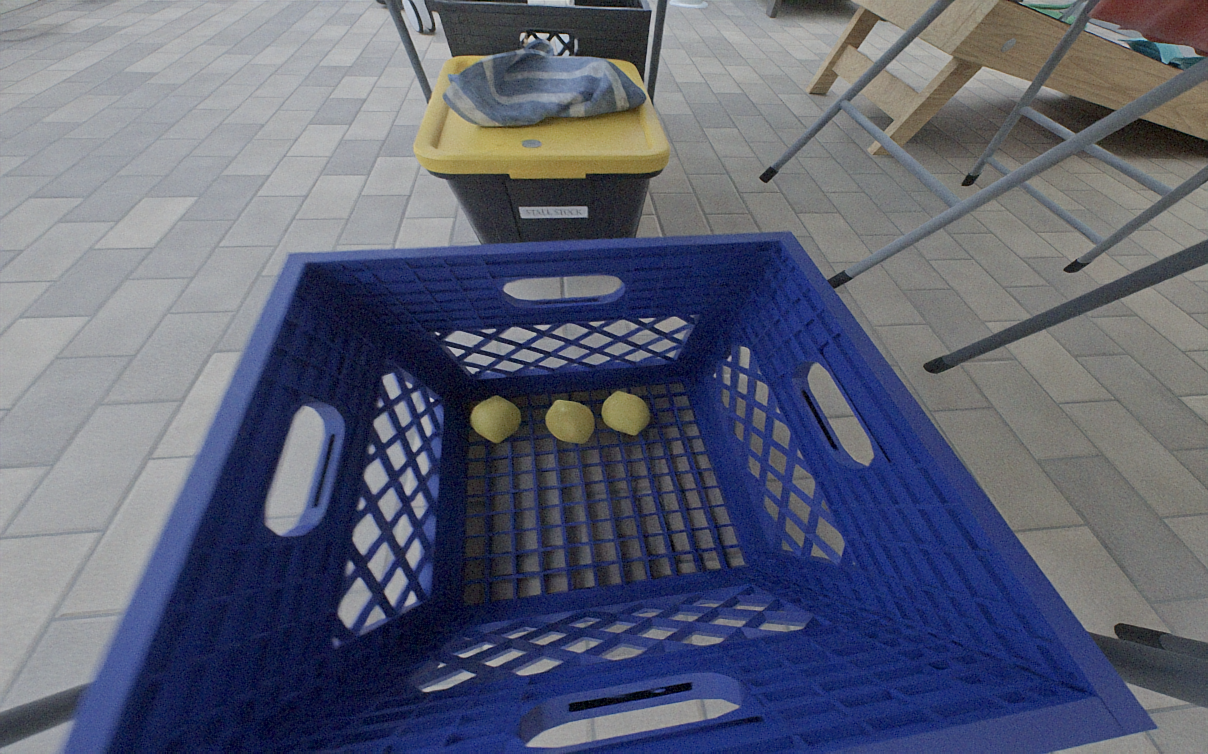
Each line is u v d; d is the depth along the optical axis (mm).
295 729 154
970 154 901
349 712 166
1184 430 480
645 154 404
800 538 385
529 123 441
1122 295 330
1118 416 488
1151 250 705
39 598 330
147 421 427
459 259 223
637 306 300
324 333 219
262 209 660
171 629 120
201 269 569
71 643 313
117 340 489
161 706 112
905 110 800
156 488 386
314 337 207
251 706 139
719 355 364
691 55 1222
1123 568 382
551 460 421
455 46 560
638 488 407
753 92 1065
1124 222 757
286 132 819
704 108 987
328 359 214
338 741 142
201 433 422
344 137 818
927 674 142
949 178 829
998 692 121
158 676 112
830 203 750
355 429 230
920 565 174
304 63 1045
